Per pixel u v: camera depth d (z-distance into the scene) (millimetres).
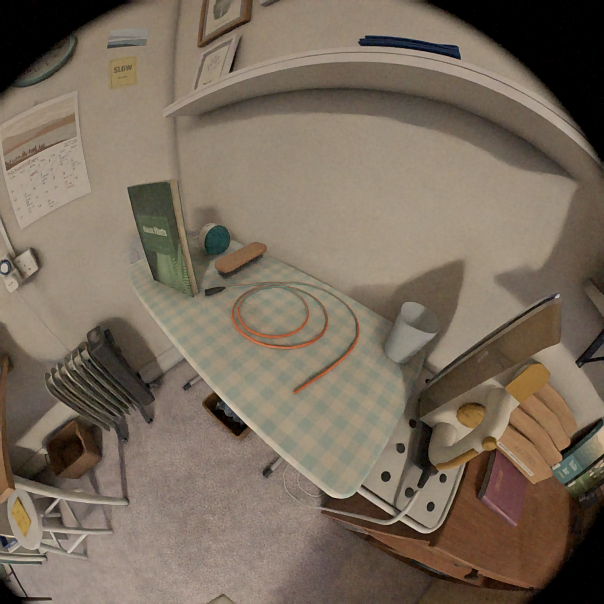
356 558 592
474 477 210
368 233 366
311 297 427
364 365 320
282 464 933
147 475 815
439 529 172
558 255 109
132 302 848
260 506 787
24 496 257
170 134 508
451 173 191
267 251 598
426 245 297
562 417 138
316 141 304
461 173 179
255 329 360
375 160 264
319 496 825
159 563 510
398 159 237
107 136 347
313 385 294
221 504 777
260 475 890
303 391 287
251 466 918
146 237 354
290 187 416
